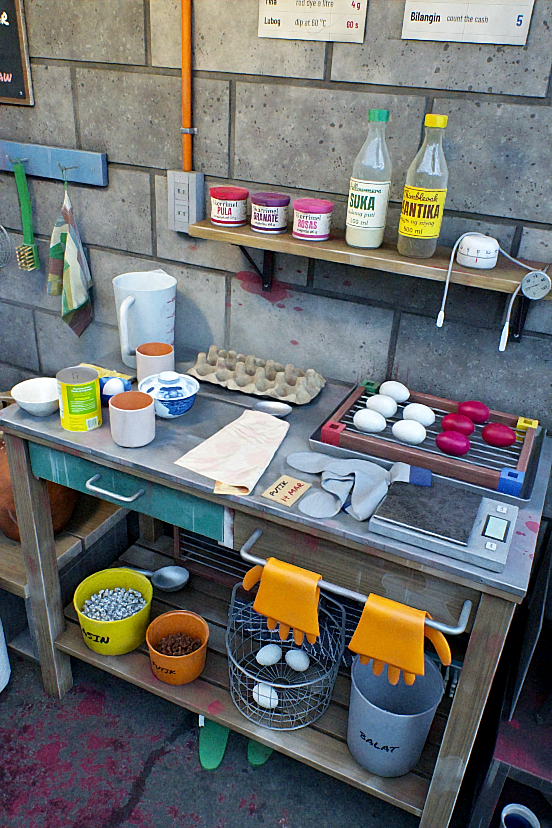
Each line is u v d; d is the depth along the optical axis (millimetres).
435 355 1381
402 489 1086
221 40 1299
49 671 1620
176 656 1422
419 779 1316
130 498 1199
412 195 1137
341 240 1268
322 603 1660
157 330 1459
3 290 1831
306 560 1126
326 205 1225
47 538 1447
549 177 1158
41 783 1467
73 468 1284
